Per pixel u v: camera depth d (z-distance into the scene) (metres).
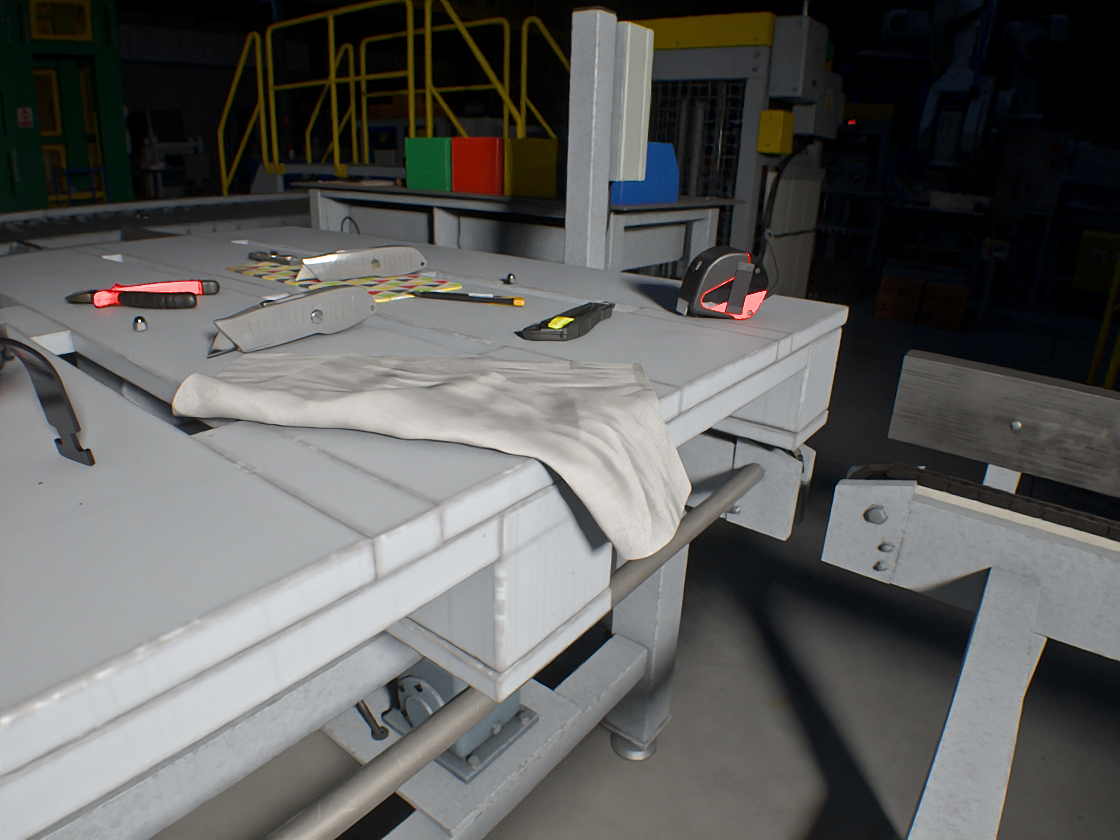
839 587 1.605
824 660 1.360
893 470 0.737
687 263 3.362
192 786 0.433
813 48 2.701
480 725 0.779
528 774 0.805
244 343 0.524
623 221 1.427
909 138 6.233
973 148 4.201
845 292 4.745
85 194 9.559
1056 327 4.712
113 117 9.330
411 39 3.936
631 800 1.040
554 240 1.613
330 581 0.269
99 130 9.317
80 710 0.196
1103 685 1.271
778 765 1.108
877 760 1.116
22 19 7.955
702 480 0.887
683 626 1.453
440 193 1.628
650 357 0.562
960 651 1.385
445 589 0.330
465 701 0.448
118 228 3.180
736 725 1.193
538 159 1.455
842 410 2.798
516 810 1.015
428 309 0.705
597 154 1.031
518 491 0.358
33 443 0.356
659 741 1.155
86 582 0.242
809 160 3.402
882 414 2.770
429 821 0.723
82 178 10.621
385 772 0.393
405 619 0.436
